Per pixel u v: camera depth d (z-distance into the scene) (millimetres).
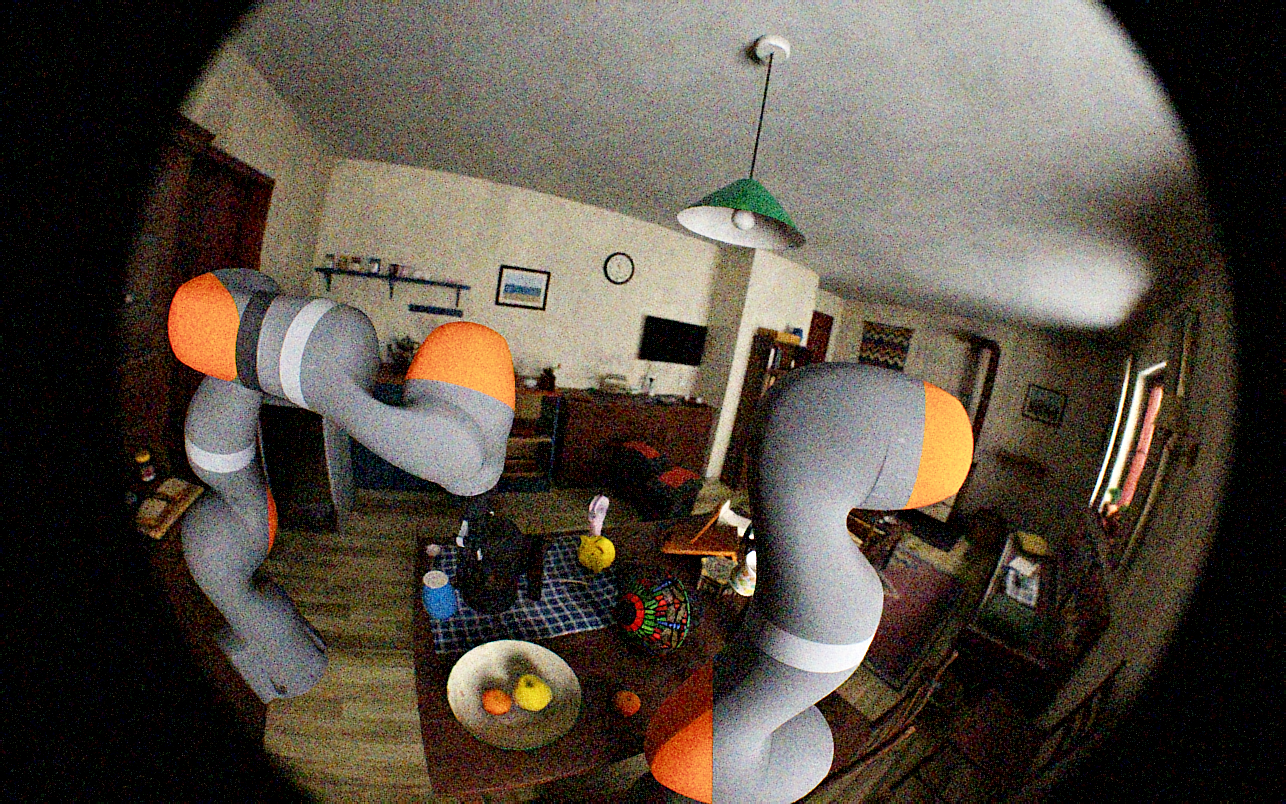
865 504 276
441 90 1085
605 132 1523
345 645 872
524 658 639
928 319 4028
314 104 924
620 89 1127
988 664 1008
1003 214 1159
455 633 656
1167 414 521
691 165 1786
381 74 863
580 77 1055
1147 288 838
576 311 3121
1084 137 470
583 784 719
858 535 1527
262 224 1019
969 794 487
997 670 953
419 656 545
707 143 1490
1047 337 2696
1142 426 1189
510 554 493
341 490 1549
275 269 1276
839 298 5112
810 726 272
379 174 1938
